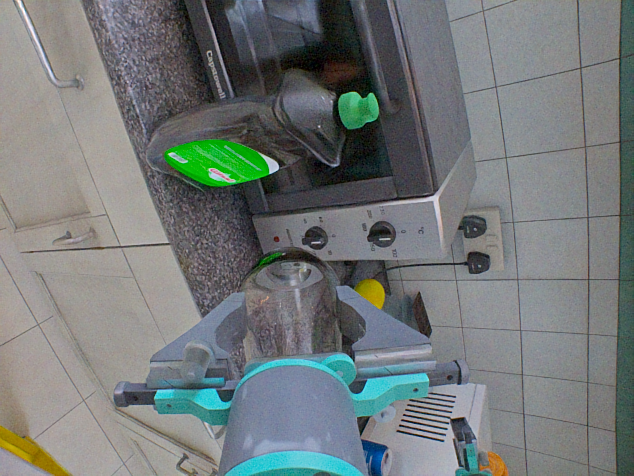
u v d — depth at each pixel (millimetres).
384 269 907
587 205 675
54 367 1016
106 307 709
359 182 418
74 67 438
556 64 613
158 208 456
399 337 189
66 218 635
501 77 670
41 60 404
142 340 676
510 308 846
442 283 919
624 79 571
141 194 464
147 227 487
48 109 514
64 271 743
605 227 672
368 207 426
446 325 961
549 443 932
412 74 353
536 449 962
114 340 764
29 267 883
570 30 584
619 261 681
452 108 505
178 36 460
